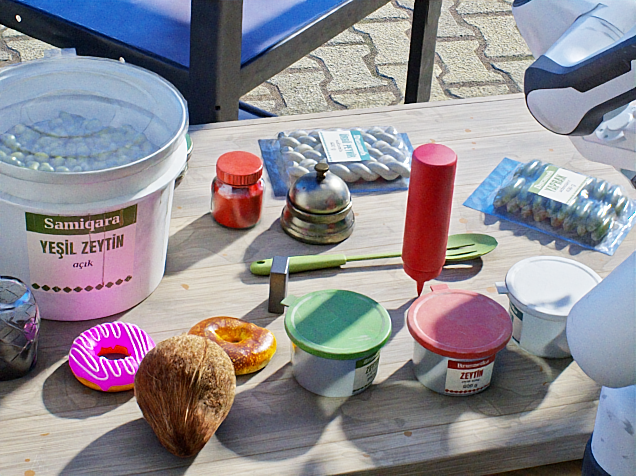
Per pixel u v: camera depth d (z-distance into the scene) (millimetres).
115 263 1990
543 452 1911
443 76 3929
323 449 1859
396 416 1917
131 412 1888
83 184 1904
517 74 3961
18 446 1826
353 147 2360
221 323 1996
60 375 1934
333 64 3938
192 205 2257
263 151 2387
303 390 1944
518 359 2024
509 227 2270
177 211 2242
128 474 1802
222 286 2105
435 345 1912
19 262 1978
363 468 1838
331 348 1893
